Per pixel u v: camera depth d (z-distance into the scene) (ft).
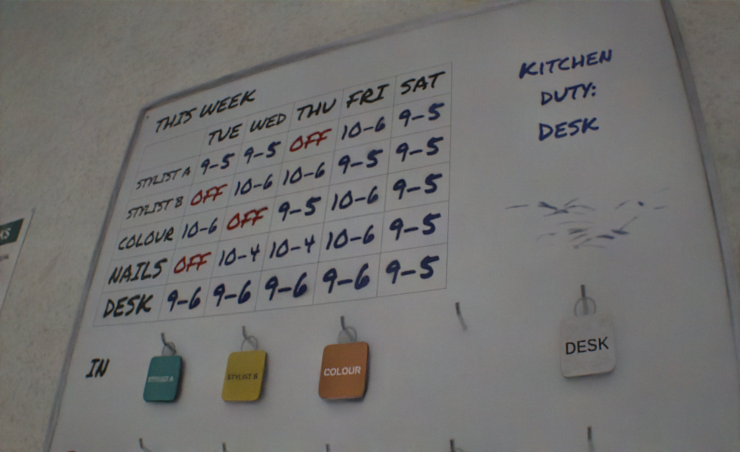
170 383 2.191
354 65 2.717
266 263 2.357
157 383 2.215
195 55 3.384
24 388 2.653
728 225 1.741
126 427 2.238
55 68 4.222
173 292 2.481
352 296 2.133
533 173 2.085
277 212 2.464
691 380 1.543
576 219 1.936
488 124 2.264
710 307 1.614
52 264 3.016
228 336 2.259
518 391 1.745
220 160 2.765
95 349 2.513
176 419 2.166
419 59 2.575
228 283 2.385
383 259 2.157
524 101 2.250
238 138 2.788
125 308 2.556
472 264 2.011
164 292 2.504
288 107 2.753
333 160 2.481
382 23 2.853
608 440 1.568
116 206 2.935
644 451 1.511
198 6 3.668
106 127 3.428
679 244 1.747
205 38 3.432
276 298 2.257
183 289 2.468
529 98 2.248
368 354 2.000
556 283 1.860
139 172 2.988
